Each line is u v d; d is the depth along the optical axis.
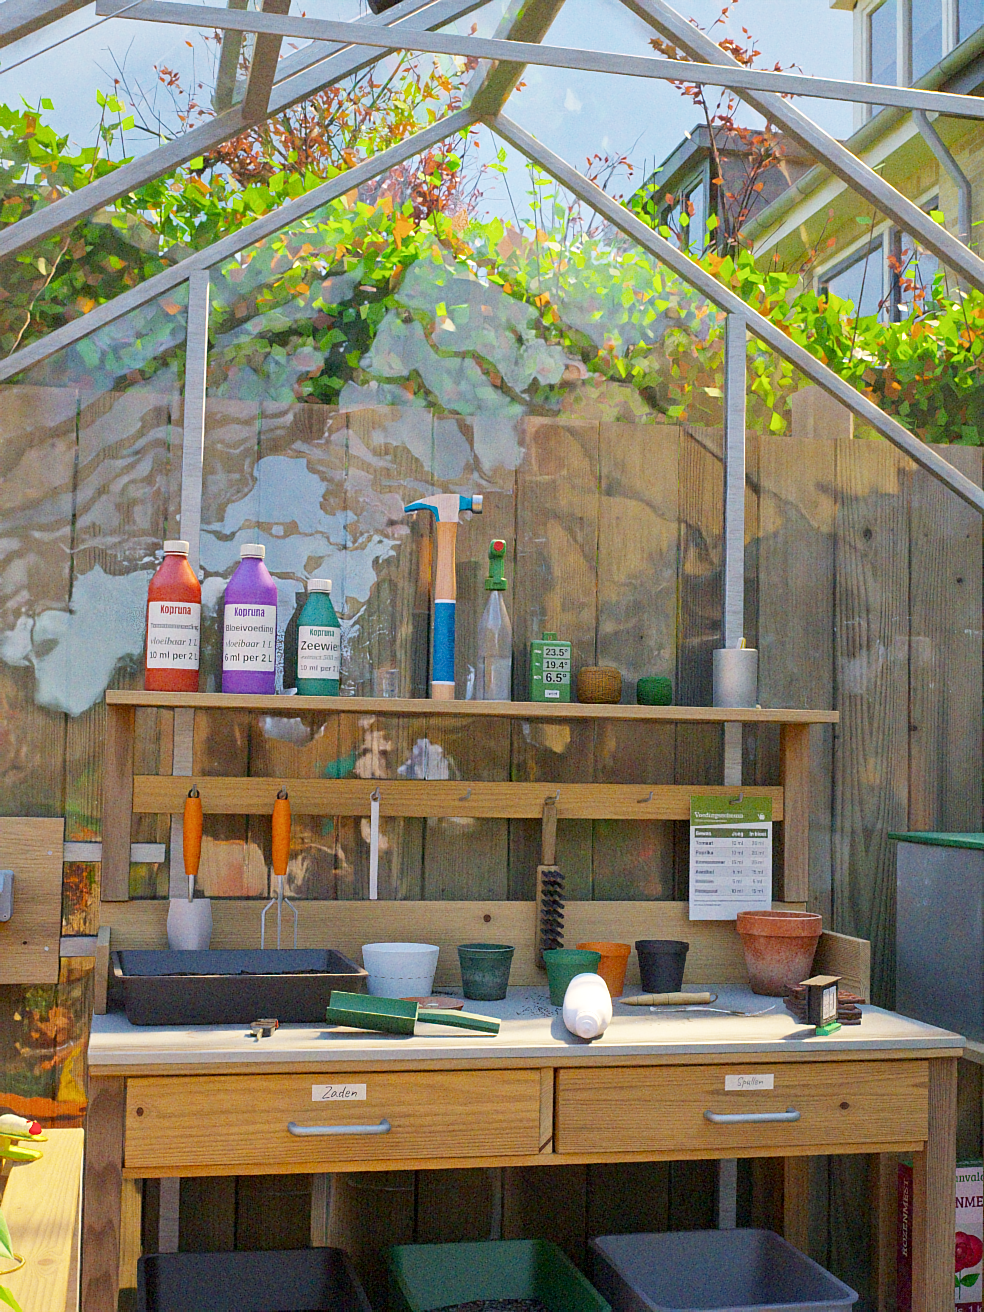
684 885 2.881
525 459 2.865
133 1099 2.050
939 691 3.011
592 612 2.875
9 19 1.486
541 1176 2.794
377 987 2.545
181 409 2.740
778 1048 2.225
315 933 2.651
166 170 2.121
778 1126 2.233
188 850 2.557
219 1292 2.461
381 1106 2.117
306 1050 2.088
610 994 2.606
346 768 2.764
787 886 2.822
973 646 3.031
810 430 3.009
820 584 2.972
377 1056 2.106
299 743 2.750
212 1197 2.674
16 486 2.674
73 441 2.698
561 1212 2.798
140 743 2.692
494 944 2.620
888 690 2.989
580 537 2.878
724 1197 2.812
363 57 2.176
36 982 2.547
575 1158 2.187
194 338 2.702
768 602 2.948
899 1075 2.277
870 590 2.993
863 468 3.005
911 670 3.003
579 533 2.878
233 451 2.755
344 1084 2.108
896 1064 2.277
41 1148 1.738
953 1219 2.290
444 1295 2.534
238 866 2.715
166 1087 2.060
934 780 2.998
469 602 2.828
